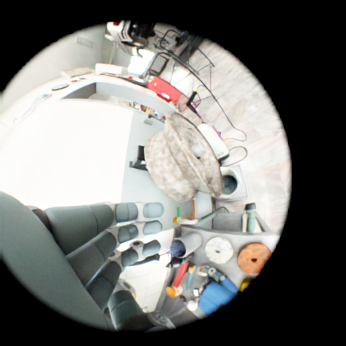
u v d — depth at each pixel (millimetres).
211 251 154
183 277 191
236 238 93
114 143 419
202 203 562
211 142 472
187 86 1013
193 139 273
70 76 523
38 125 250
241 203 355
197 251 227
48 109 302
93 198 302
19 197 134
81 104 434
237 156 444
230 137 501
